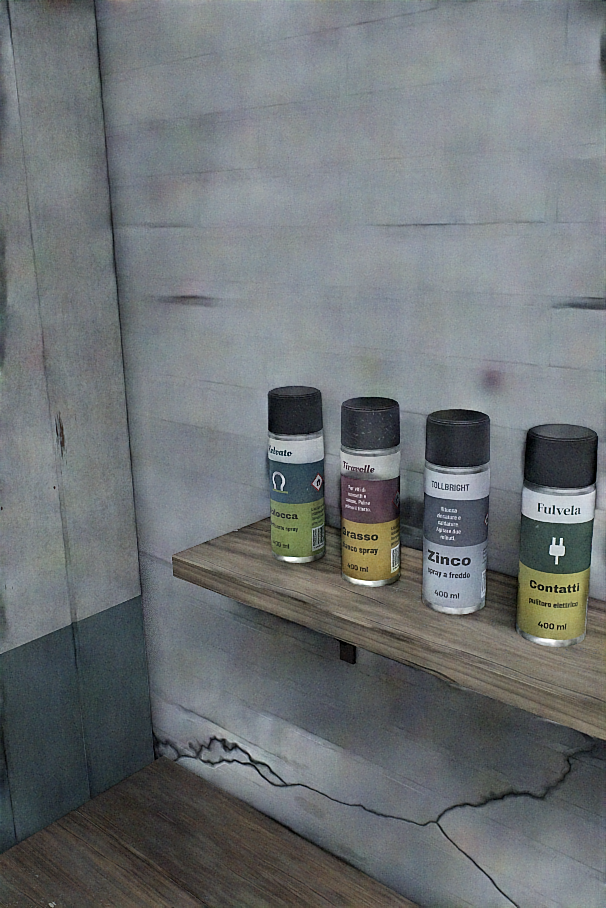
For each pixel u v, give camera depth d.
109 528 1.401
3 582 1.269
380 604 0.913
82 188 1.263
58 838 1.332
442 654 0.813
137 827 1.352
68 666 1.383
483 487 0.859
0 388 1.215
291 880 1.237
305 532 1.018
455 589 0.879
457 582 0.877
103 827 1.355
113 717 1.472
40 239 1.225
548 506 0.784
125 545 1.432
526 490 0.801
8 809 1.340
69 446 1.318
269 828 1.343
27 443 1.262
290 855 1.285
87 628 1.400
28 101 1.178
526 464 0.800
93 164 1.270
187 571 1.047
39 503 1.294
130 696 1.494
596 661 0.788
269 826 1.347
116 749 1.489
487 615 0.883
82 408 1.324
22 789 1.354
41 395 1.267
